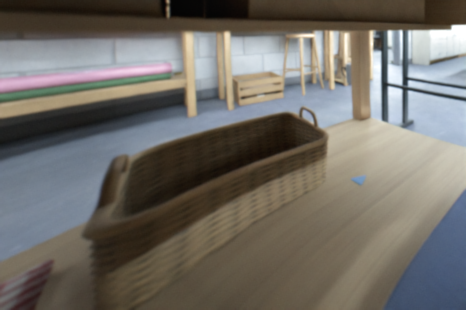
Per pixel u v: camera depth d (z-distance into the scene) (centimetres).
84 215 75.0
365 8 51.7
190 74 143.0
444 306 28.1
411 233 43.5
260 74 212.2
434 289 29.8
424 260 33.6
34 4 19.1
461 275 31.4
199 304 33.5
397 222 46.5
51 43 131.5
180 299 34.4
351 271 35.6
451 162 73.1
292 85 252.4
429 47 422.3
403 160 74.8
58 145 118.7
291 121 75.3
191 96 143.5
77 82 117.9
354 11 49.2
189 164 52.9
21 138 129.2
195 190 35.3
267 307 32.1
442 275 31.4
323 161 58.5
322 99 207.8
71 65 135.1
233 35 200.5
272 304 32.3
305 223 44.8
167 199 50.2
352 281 34.2
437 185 60.7
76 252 43.6
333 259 37.5
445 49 469.1
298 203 50.5
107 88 122.2
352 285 33.7
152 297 34.6
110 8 21.2
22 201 85.0
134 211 45.7
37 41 129.4
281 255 38.1
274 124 72.2
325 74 287.7
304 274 35.3
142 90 127.1
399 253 38.8
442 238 37.6
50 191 87.6
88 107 139.4
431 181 62.7
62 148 115.4
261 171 44.0
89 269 40.5
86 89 119.2
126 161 41.0
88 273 40.0
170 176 50.6
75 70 136.0
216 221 38.4
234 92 180.7
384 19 56.9
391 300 28.7
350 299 32.2
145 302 34.4
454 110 185.8
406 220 47.2
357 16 49.9
